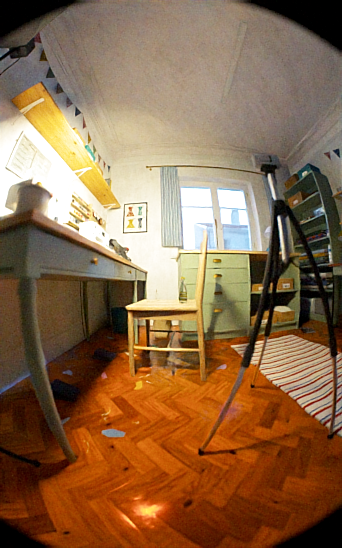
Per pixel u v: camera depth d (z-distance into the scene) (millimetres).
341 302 1324
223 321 1536
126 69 817
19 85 304
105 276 765
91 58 583
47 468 211
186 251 1548
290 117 1150
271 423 411
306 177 1551
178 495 194
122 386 797
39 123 610
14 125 463
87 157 1112
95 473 251
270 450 286
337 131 817
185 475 266
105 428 468
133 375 912
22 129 537
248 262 1538
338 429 210
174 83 1047
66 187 1216
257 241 2286
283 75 571
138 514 129
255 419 462
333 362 288
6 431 279
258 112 1274
